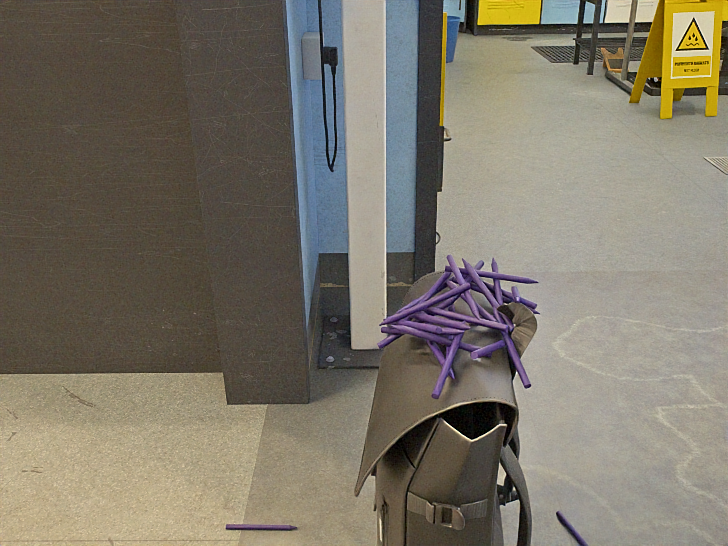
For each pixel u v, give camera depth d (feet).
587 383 4.830
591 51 13.625
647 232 7.062
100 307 4.789
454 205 7.805
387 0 5.078
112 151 4.288
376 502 2.895
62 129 4.229
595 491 3.933
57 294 4.746
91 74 4.079
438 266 6.468
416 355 2.701
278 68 3.689
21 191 4.413
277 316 4.374
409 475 2.453
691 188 8.146
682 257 6.543
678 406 4.590
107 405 4.707
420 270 6.037
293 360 4.522
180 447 4.321
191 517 3.816
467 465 2.283
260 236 4.128
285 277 4.250
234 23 3.589
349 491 3.966
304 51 4.732
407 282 6.121
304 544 3.638
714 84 10.806
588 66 13.785
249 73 3.702
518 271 6.349
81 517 3.830
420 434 2.433
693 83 10.763
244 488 4.002
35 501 3.941
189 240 4.553
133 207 4.453
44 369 5.027
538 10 18.083
